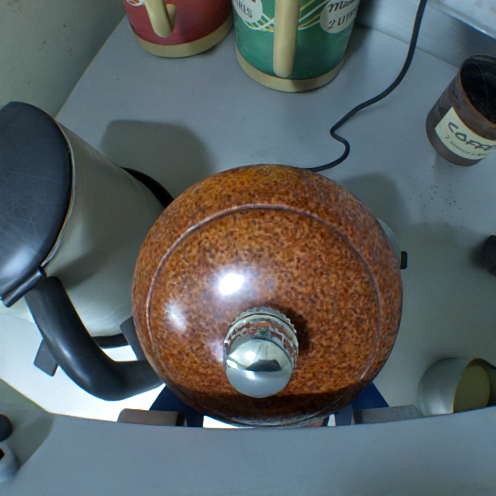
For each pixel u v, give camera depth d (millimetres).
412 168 421
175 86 444
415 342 388
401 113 434
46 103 484
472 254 403
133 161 428
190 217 77
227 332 66
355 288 72
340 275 71
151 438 61
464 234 407
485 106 400
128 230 271
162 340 77
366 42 453
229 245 72
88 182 219
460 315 392
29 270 187
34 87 445
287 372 59
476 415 60
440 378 338
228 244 72
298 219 72
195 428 63
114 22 534
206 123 434
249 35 365
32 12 370
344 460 56
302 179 79
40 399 381
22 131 197
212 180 82
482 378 344
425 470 52
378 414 81
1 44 353
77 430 61
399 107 435
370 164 423
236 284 71
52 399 381
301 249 71
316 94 439
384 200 415
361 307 73
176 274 74
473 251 404
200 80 445
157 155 428
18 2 341
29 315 232
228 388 75
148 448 59
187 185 421
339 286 71
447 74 445
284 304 71
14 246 185
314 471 54
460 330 389
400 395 378
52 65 457
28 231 187
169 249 76
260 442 60
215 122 434
